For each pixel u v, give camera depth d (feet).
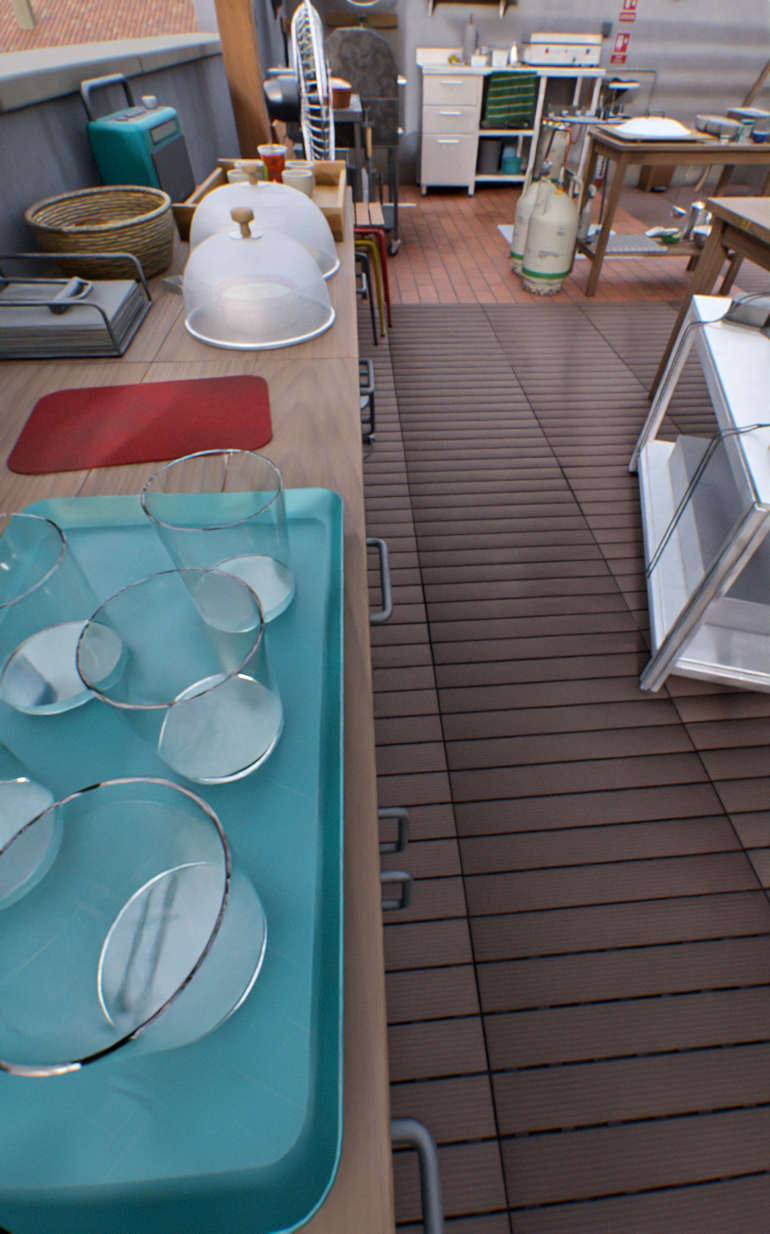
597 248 10.353
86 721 0.993
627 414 7.641
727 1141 2.645
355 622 1.182
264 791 0.909
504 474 6.558
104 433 1.685
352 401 1.869
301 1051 0.679
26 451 1.608
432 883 3.419
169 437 1.676
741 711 4.325
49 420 1.733
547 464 6.728
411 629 4.861
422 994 3.024
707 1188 2.532
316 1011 0.704
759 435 3.382
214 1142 0.623
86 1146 0.619
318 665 1.090
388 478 6.456
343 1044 0.639
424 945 3.186
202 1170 0.608
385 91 10.449
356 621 1.184
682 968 3.130
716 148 9.246
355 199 12.067
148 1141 0.623
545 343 9.308
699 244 10.708
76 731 0.979
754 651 4.134
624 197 17.470
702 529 4.625
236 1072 0.665
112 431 1.694
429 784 3.870
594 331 9.723
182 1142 0.623
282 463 1.600
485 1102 2.726
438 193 17.447
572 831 3.656
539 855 3.546
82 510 1.367
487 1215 2.471
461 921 3.276
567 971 3.109
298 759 0.950
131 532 1.361
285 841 0.854
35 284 2.298
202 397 1.856
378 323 9.795
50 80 2.769
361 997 0.725
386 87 10.408
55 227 2.329
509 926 3.261
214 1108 0.643
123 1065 0.668
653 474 5.761
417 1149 0.937
